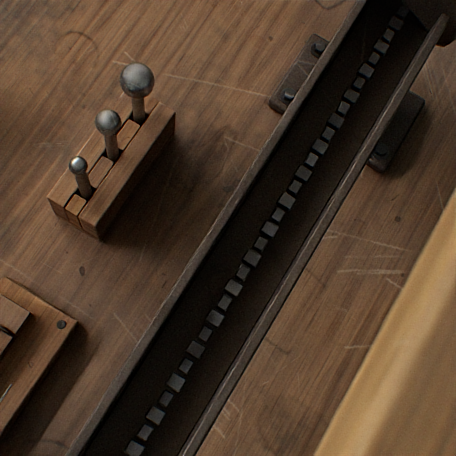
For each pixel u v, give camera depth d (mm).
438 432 109
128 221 595
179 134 620
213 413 429
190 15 650
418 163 642
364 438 109
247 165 621
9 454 539
